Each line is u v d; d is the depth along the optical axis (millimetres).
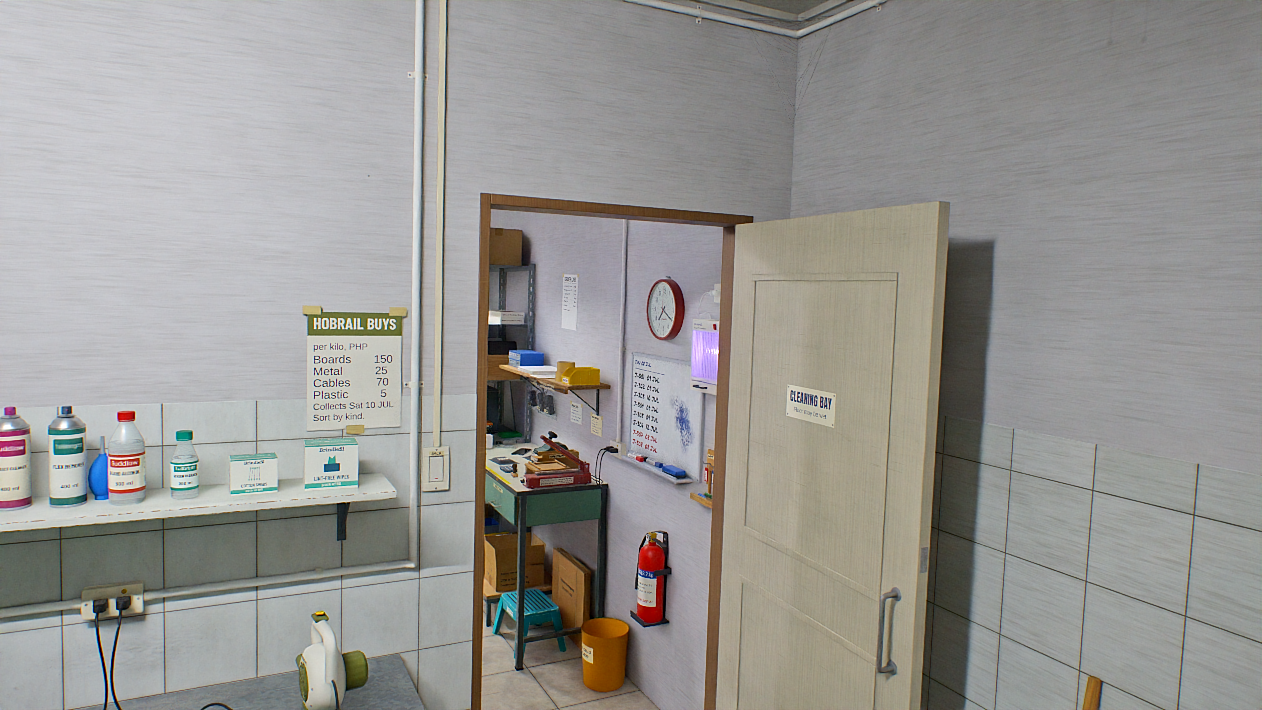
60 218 1736
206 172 1854
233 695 1897
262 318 1931
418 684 2174
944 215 1767
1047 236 1796
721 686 2592
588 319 4087
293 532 1999
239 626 1959
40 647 1778
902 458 1858
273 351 1948
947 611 2046
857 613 1999
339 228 1994
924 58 2111
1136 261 1620
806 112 2542
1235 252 1461
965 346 1997
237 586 1933
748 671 2448
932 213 1774
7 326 1709
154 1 1782
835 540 2075
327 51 1950
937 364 1793
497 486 3917
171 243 1833
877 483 1933
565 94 2235
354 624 2084
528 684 3602
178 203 1833
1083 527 1720
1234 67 1461
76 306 1761
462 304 2150
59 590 1786
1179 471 1545
